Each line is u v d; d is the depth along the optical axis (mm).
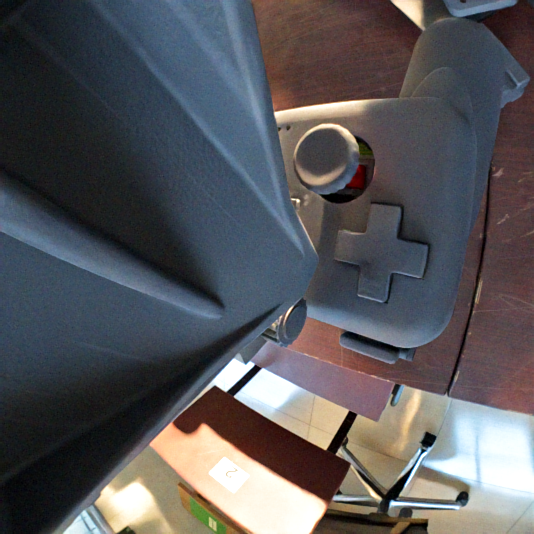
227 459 500
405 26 220
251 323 53
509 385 206
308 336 344
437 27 62
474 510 767
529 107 168
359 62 260
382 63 245
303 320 79
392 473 1013
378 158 67
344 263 76
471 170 55
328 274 79
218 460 497
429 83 63
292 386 1294
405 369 274
